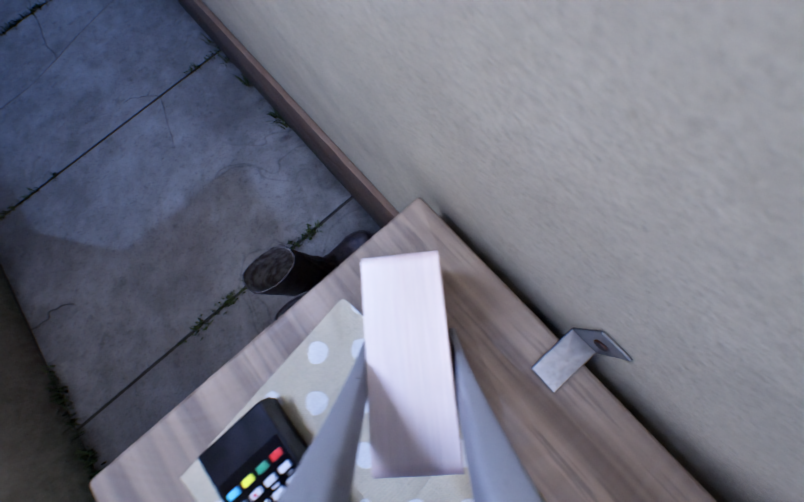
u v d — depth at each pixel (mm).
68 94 1366
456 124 137
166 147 1245
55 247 1188
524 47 79
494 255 234
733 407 118
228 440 187
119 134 1285
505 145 117
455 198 212
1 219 1242
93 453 991
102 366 1059
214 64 1321
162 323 1073
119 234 1173
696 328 103
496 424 105
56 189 1252
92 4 1487
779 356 83
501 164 130
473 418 108
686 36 51
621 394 223
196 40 1364
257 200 1147
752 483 152
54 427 980
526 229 155
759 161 56
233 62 1219
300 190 1139
